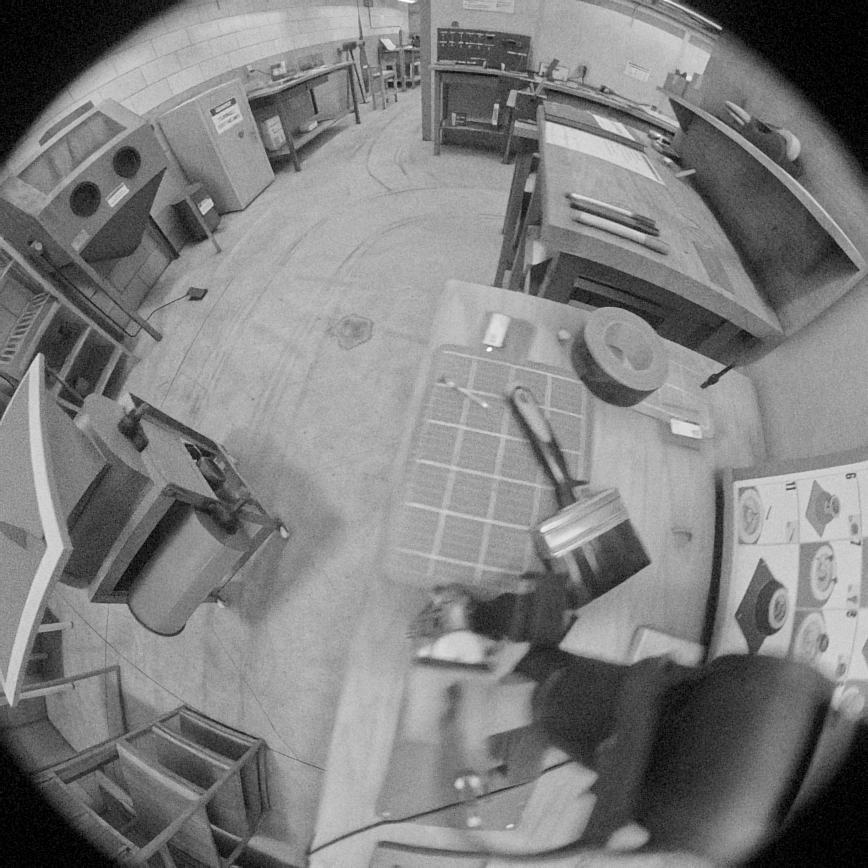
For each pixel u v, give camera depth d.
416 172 1.983
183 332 1.501
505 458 0.345
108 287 0.982
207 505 0.717
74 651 0.893
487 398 0.366
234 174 1.591
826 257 0.161
